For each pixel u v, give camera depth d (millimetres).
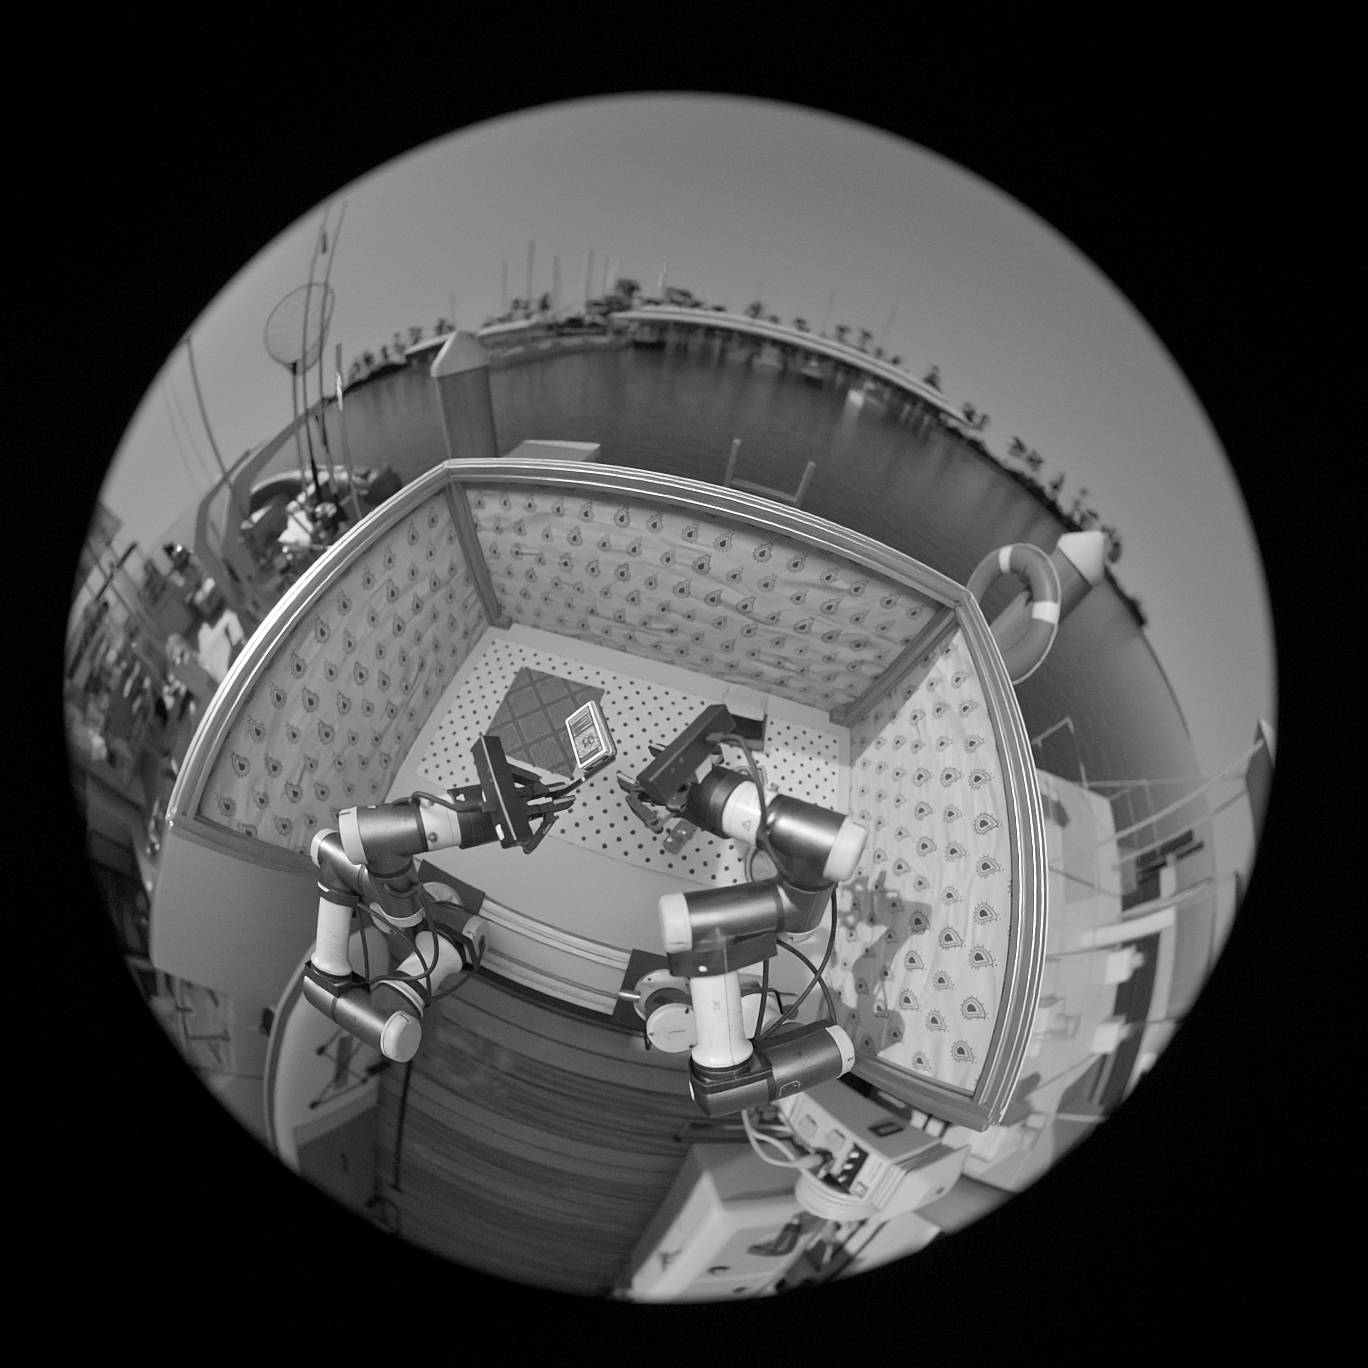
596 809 778
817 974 304
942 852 450
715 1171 403
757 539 620
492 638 1008
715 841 770
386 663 624
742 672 970
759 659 906
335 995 166
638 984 523
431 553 662
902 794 634
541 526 710
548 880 674
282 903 603
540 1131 574
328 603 416
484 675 931
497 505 674
